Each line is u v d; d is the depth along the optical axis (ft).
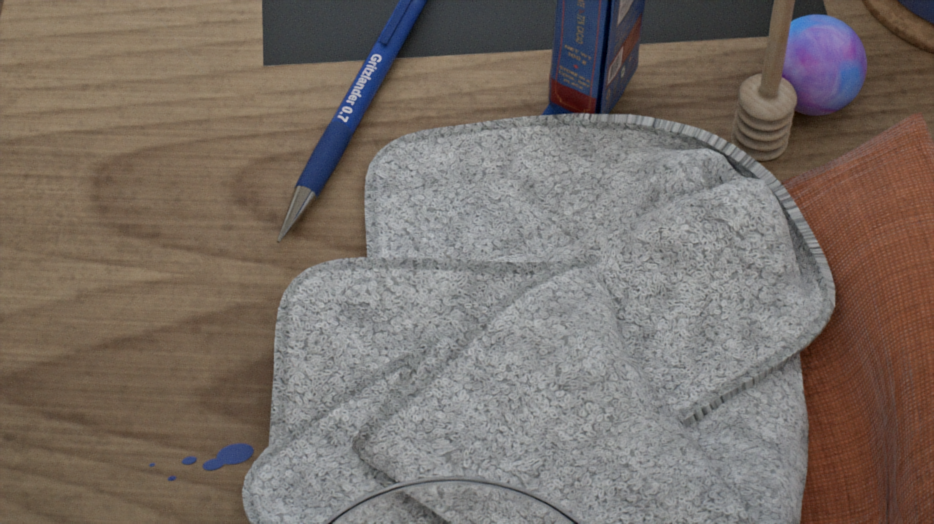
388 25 2.254
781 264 1.931
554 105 2.184
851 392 1.912
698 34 2.292
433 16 2.315
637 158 2.127
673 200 2.032
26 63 2.266
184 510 1.847
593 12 2.040
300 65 2.262
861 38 2.287
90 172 2.150
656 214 1.979
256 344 1.988
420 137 2.159
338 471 1.817
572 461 1.740
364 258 1.978
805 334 1.893
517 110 2.212
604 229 1.992
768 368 1.869
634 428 1.755
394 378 1.879
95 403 1.935
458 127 2.163
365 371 1.900
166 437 1.907
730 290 1.923
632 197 2.082
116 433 1.910
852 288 1.958
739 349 1.889
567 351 1.820
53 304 2.022
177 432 1.911
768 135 2.123
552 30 2.298
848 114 2.203
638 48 2.201
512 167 2.134
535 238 2.066
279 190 2.132
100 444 1.900
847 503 1.834
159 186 2.136
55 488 1.862
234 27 2.306
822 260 1.974
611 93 2.153
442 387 1.814
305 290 1.956
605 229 1.991
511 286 1.956
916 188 1.997
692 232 1.951
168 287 2.039
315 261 2.064
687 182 2.032
